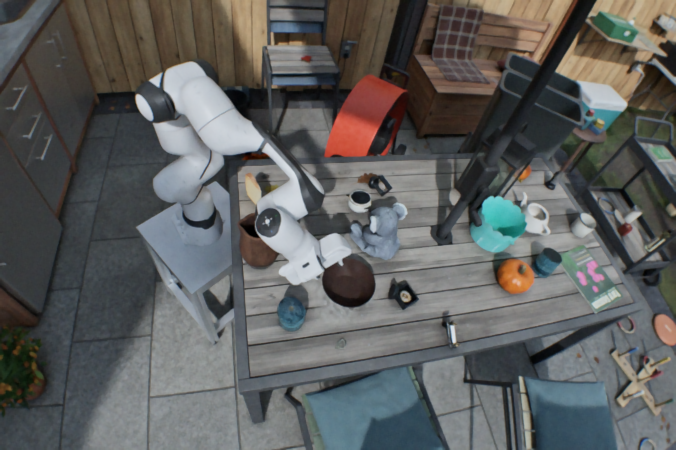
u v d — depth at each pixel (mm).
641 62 3267
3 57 1413
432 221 1421
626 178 3081
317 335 1090
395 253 1267
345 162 1552
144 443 1439
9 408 1395
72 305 1731
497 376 1841
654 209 2888
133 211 2117
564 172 2961
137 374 1600
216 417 1551
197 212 1235
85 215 2050
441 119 2793
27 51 1616
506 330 1184
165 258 1324
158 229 1392
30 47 1646
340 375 1027
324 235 1306
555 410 1265
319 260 899
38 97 1752
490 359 1893
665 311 2248
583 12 684
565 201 1616
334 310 1141
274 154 839
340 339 1084
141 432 1462
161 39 2430
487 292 1262
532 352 1947
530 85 857
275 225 795
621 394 1832
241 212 1313
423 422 1200
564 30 732
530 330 1195
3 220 1384
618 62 3336
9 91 1474
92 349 1627
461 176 1490
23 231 1536
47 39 1815
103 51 2390
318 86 2917
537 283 1317
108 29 2276
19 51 1497
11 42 1491
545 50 3105
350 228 1274
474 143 2223
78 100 2261
